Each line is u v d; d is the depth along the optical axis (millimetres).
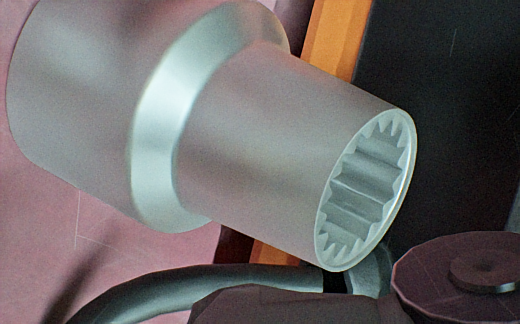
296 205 138
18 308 174
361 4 182
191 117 145
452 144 176
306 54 190
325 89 143
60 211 173
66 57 150
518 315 87
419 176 179
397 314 91
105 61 147
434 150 178
